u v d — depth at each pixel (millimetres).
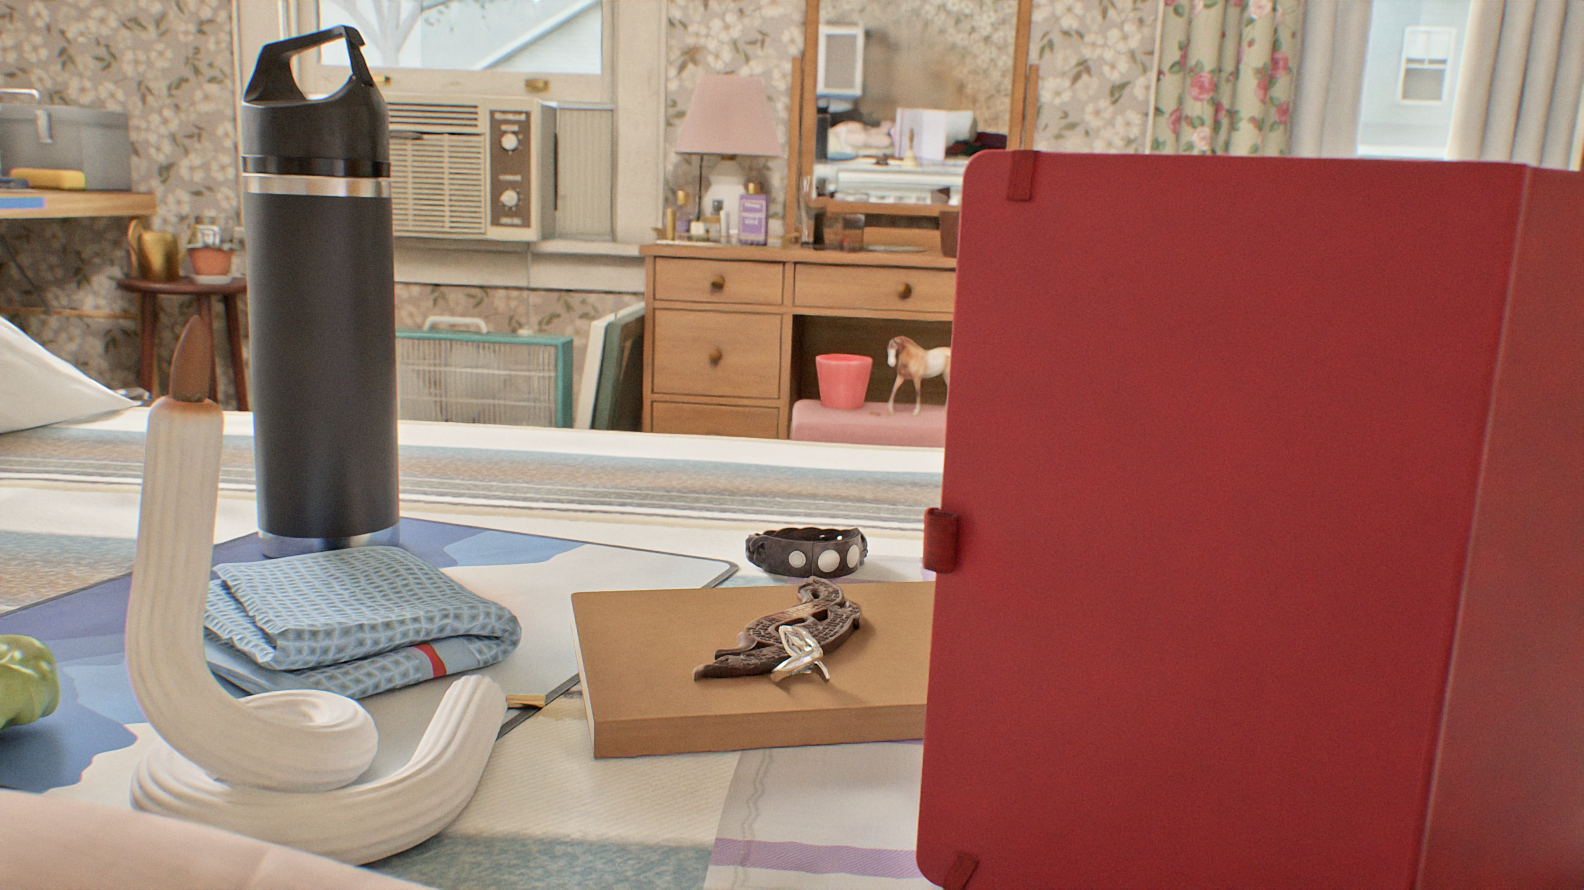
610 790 433
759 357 2721
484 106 2981
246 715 376
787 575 678
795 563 675
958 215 2634
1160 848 337
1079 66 3008
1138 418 323
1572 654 349
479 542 724
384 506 685
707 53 3065
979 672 358
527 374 3000
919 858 378
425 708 492
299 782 383
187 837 225
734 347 2721
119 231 3257
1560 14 2818
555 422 3269
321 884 224
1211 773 327
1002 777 359
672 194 3136
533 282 3186
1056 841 353
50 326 3319
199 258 2952
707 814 419
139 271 3023
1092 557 335
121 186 3102
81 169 2953
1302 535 306
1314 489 303
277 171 629
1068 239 326
